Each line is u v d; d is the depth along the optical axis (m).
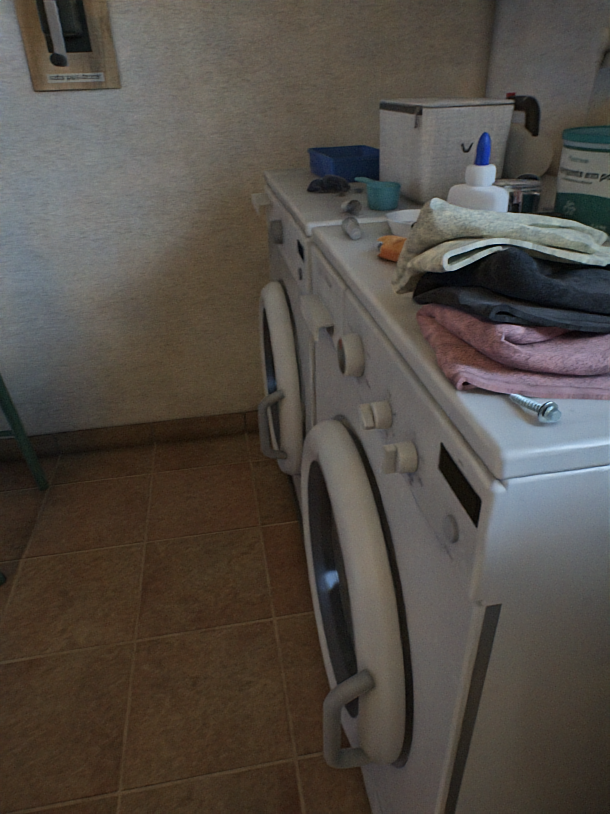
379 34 1.397
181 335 1.704
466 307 0.396
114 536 1.492
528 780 0.535
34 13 1.259
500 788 0.533
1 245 1.492
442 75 1.467
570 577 0.388
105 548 1.456
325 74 1.420
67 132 1.389
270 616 1.255
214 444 1.856
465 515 0.375
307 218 0.871
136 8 1.289
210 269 1.619
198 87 1.388
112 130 1.403
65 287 1.575
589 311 0.395
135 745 1.020
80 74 1.329
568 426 0.343
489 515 0.345
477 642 0.408
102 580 1.361
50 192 1.449
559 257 0.414
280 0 1.327
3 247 1.496
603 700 0.482
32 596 1.325
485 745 0.486
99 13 1.279
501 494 0.336
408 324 0.491
